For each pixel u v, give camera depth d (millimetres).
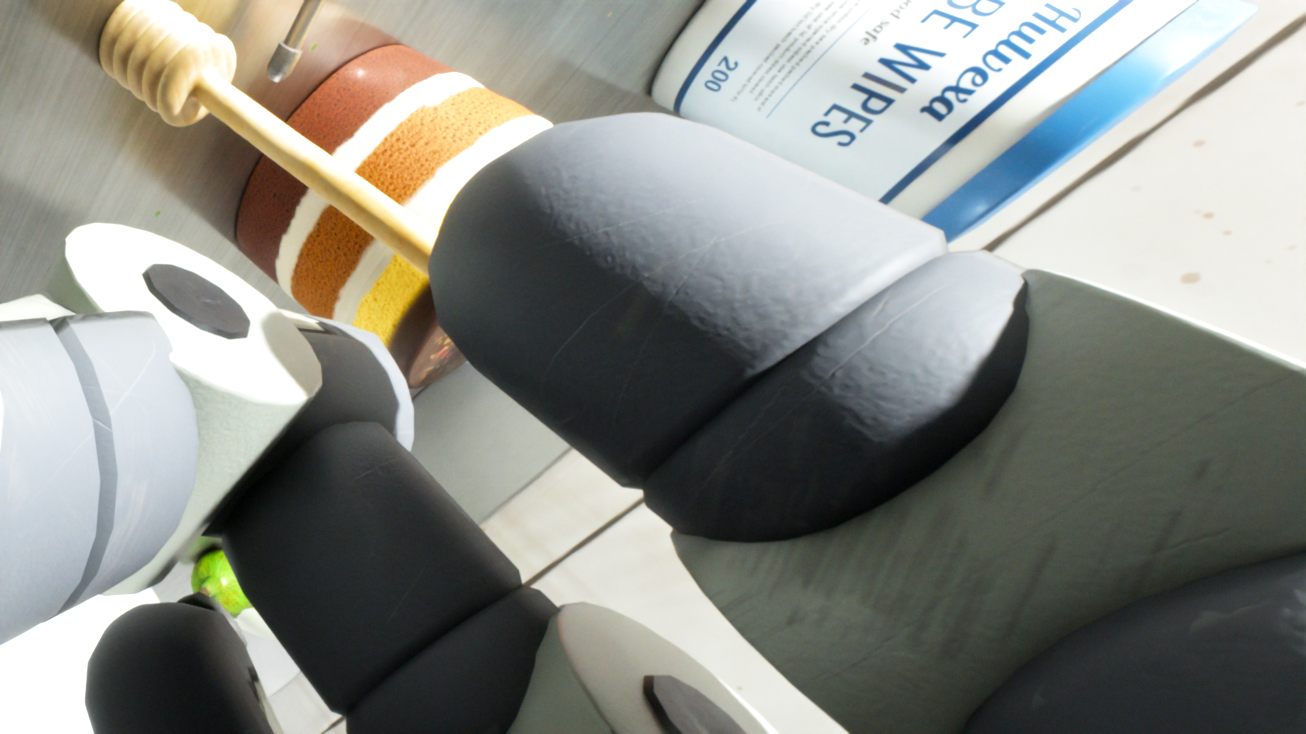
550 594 545
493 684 50
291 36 185
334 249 218
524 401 52
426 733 52
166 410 51
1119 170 351
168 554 66
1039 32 269
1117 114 255
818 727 444
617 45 320
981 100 278
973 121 280
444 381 566
